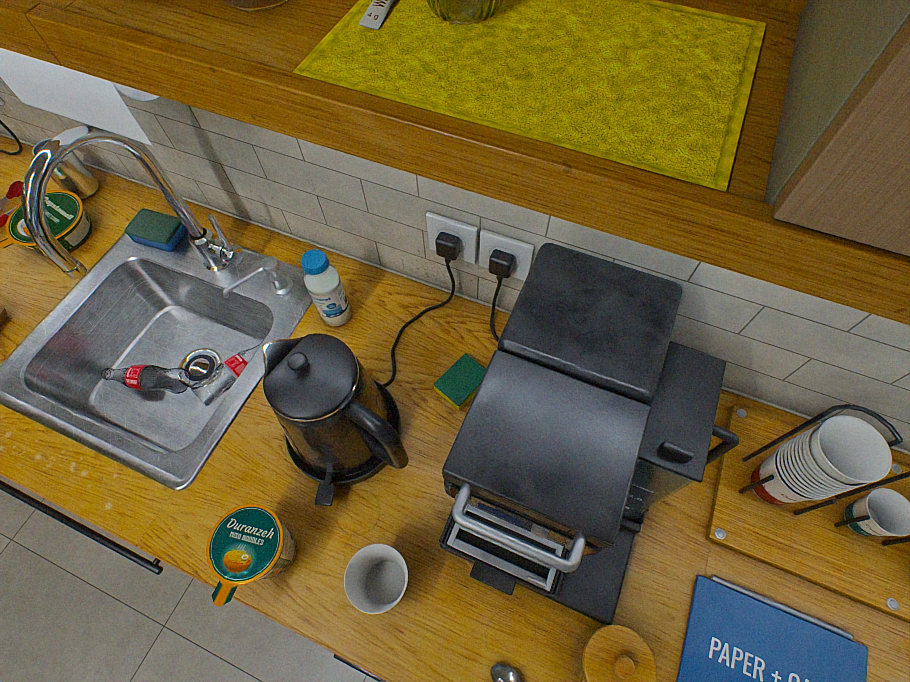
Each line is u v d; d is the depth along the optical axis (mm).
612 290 573
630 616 698
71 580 1557
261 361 891
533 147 321
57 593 1540
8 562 1584
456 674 670
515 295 883
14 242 964
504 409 507
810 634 677
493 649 682
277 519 665
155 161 779
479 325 921
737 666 661
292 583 725
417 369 881
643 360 531
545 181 328
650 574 722
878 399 728
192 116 833
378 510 770
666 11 403
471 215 756
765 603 696
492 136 327
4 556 1593
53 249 680
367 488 786
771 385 801
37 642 1479
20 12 404
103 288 989
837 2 312
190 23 413
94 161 1114
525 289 577
